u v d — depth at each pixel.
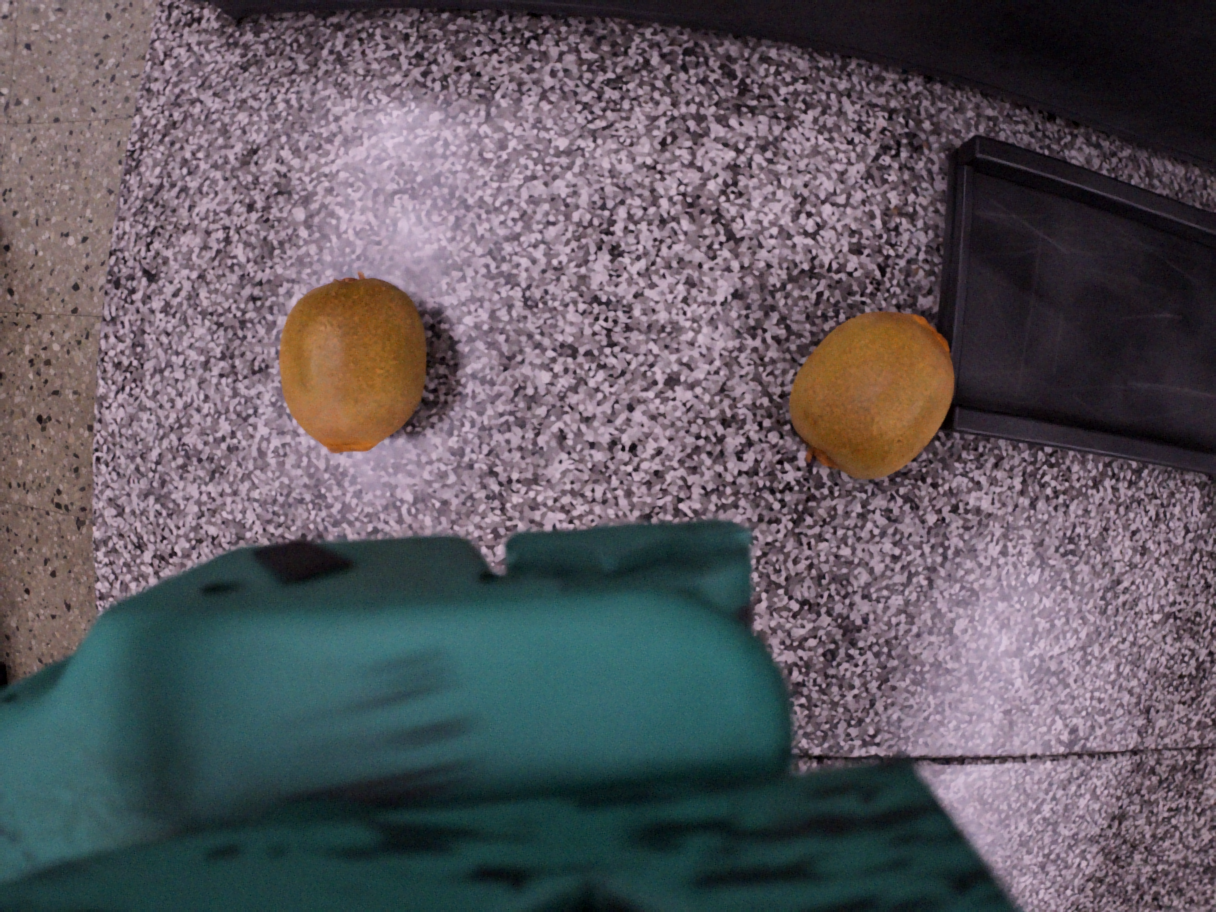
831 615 0.252
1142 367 0.228
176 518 0.248
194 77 0.229
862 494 0.248
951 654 0.255
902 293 0.240
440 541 0.059
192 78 0.229
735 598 0.051
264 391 0.243
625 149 0.234
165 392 0.243
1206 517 0.249
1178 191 0.234
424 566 0.050
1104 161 0.233
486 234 0.237
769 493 0.247
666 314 0.240
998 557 0.250
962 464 0.246
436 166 0.234
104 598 0.252
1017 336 0.227
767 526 0.249
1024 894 0.269
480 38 0.229
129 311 0.239
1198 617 0.254
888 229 0.237
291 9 0.217
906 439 0.206
